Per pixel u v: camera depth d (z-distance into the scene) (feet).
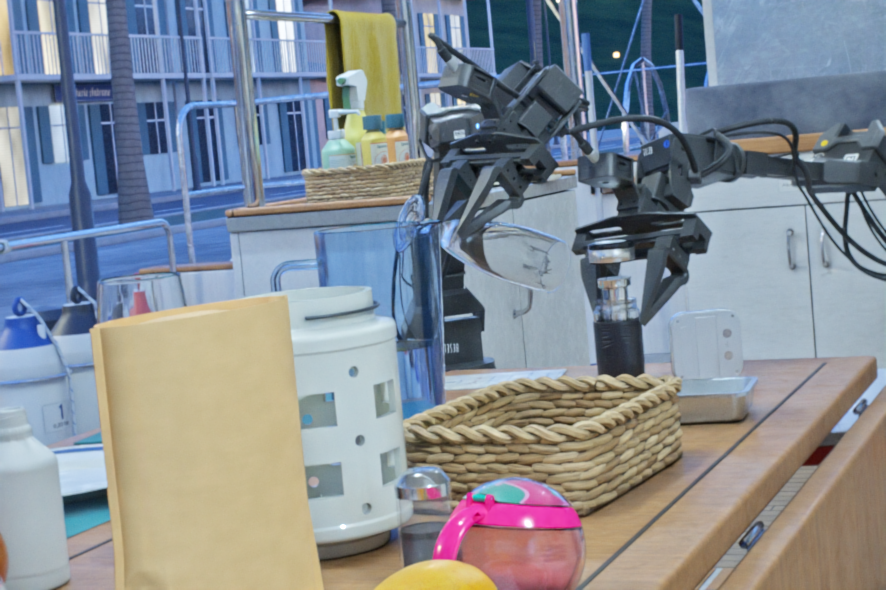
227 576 2.756
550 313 13.104
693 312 6.187
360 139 11.921
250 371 2.791
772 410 5.543
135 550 2.694
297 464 2.900
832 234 16.235
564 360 13.354
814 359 6.557
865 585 5.349
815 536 4.641
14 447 4.027
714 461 4.840
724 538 4.159
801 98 16.263
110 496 2.685
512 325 12.323
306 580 2.909
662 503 4.380
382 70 13.390
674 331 6.182
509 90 6.187
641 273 18.969
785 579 4.255
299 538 2.889
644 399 4.595
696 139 6.279
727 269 16.627
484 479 4.383
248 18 11.597
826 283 16.305
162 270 21.112
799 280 16.393
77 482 5.269
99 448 5.620
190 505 2.715
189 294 21.015
